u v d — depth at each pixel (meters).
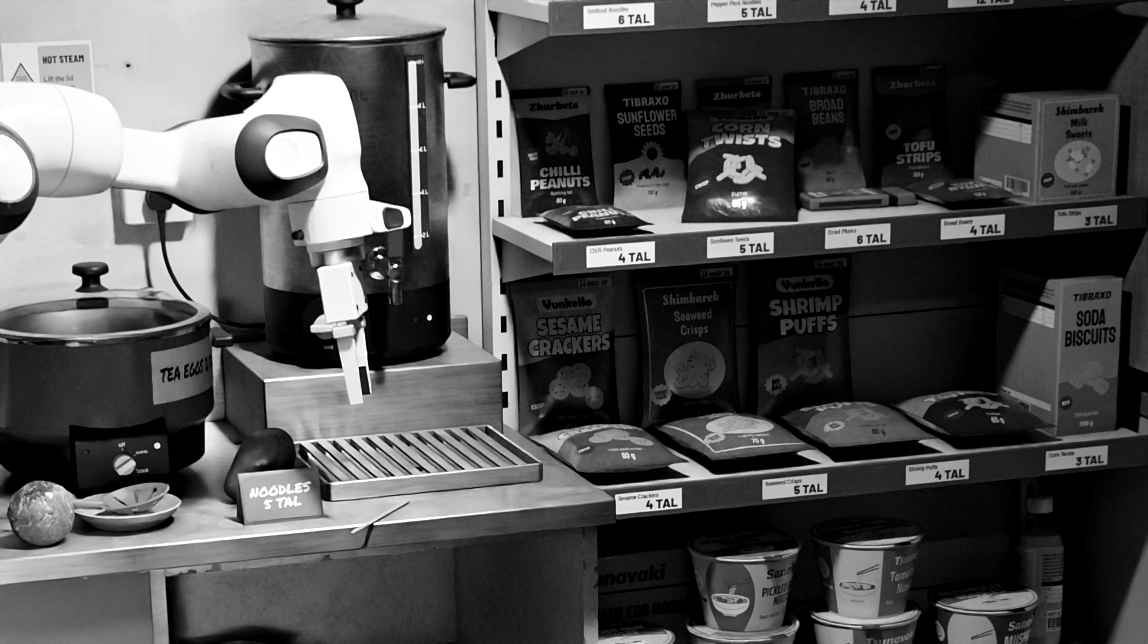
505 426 3.483
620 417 3.702
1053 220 3.506
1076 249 3.731
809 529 3.829
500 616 3.518
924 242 3.464
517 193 3.575
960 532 3.899
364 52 3.236
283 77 2.930
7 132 2.595
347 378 2.979
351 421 3.347
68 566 2.950
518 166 3.566
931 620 3.924
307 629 3.669
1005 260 3.802
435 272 3.365
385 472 3.245
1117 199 3.525
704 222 3.465
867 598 3.571
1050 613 3.784
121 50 3.423
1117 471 3.755
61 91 2.721
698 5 3.294
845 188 3.666
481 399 3.387
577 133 3.548
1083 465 3.570
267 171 2.866
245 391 3.413
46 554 2.943
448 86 3.358
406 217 3.013
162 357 3.149
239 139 2.863
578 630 3.209
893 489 3.501
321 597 3.662
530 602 3.383
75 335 3.117
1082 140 3.531
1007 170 3.595
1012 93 3.571
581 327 3.606
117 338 3.115
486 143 3.538
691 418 3.591
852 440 3.508
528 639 3.409
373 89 3.250
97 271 3.204
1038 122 3.507
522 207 3.545
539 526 3.094
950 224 3.467
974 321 3.814
